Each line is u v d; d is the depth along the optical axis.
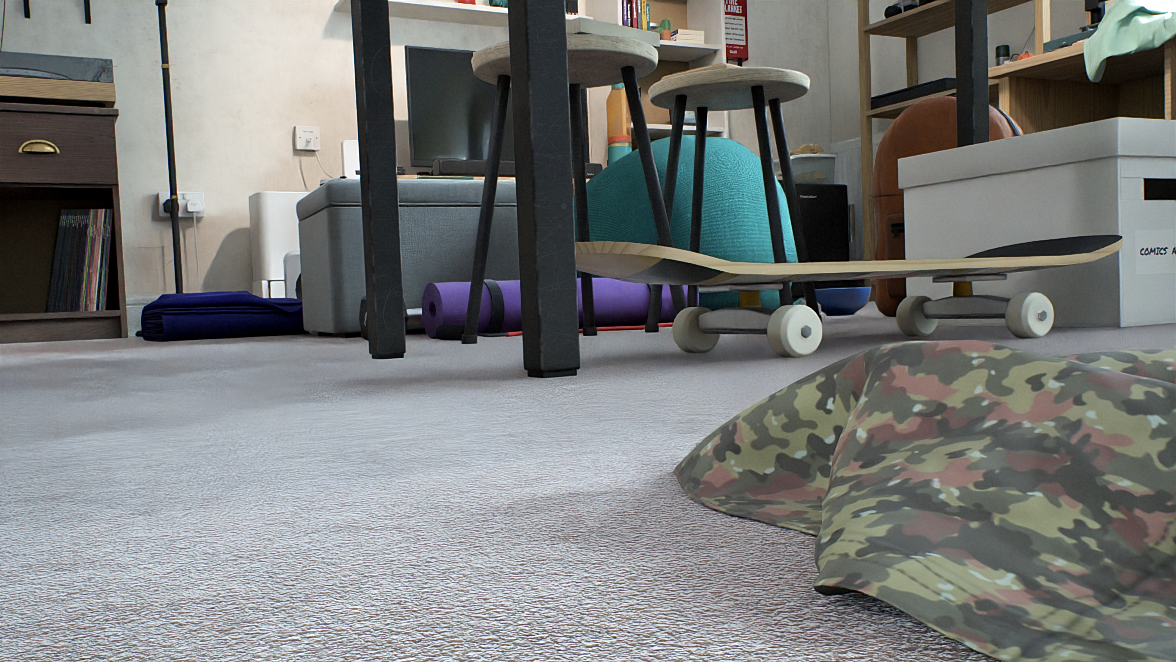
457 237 2.408
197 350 1.939
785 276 1.055
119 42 3.599
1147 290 1.438
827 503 0.271
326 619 0.239
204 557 0.305
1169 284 1.459
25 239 3.448
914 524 0.238
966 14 1.859
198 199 3.686
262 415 0.703
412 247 2.366
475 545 0.304
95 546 0.327
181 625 0.240
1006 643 0.197
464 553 0.295
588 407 0.659
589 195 2.477
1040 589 0.218
